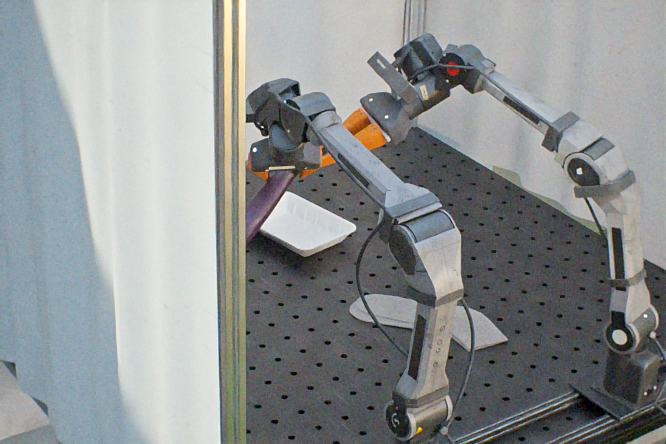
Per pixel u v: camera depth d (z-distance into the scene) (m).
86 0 1.841
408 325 2.648
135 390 2.018
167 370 1.903
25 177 2.205
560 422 2.397
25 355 2.381
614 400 2.407
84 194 2.015
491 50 3.146
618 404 2.399
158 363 1.963
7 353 2.500
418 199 2.039
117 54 1.792
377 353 2.570
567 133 2.295
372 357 2.558
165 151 1.749
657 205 2.835
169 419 1.938
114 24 1.776
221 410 1.865
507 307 2.719
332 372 2.513
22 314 2.343
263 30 3.133
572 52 2.950
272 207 2.419
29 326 2.346
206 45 1.620
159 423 2.018
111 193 1.897
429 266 2.000
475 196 3.118
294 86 2.216
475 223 3.010
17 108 2.158
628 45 2.814
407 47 2.431
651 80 2.786
